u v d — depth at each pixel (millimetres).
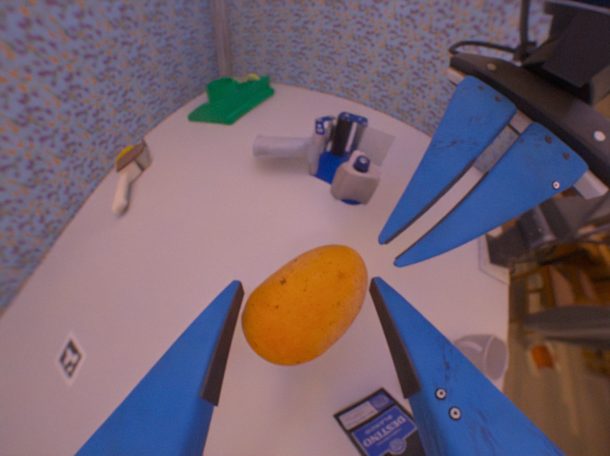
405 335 63
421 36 239
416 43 261
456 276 257
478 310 224
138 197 275
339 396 164
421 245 78
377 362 190
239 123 397
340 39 337
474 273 261
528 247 184
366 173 262
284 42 389
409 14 207
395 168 365
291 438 126
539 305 873
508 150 53
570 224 110
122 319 165
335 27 307
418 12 194
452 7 152
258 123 399
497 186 57
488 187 60
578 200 101
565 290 525
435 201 78
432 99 370
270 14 306
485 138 60
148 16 169
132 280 200
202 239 253
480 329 205
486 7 119
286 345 82
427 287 246
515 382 553
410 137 445
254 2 274
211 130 381
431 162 78
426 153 80
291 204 295
